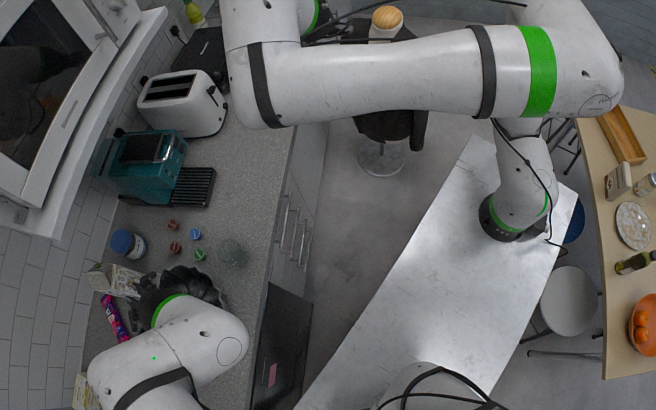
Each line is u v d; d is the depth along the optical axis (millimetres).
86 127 457
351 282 1729
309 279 1754
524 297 787
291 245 1157
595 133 1113
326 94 372
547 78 310
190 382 348
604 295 889
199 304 441
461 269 835
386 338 787
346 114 403
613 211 984
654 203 971
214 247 913
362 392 740
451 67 334
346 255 1787
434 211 904
